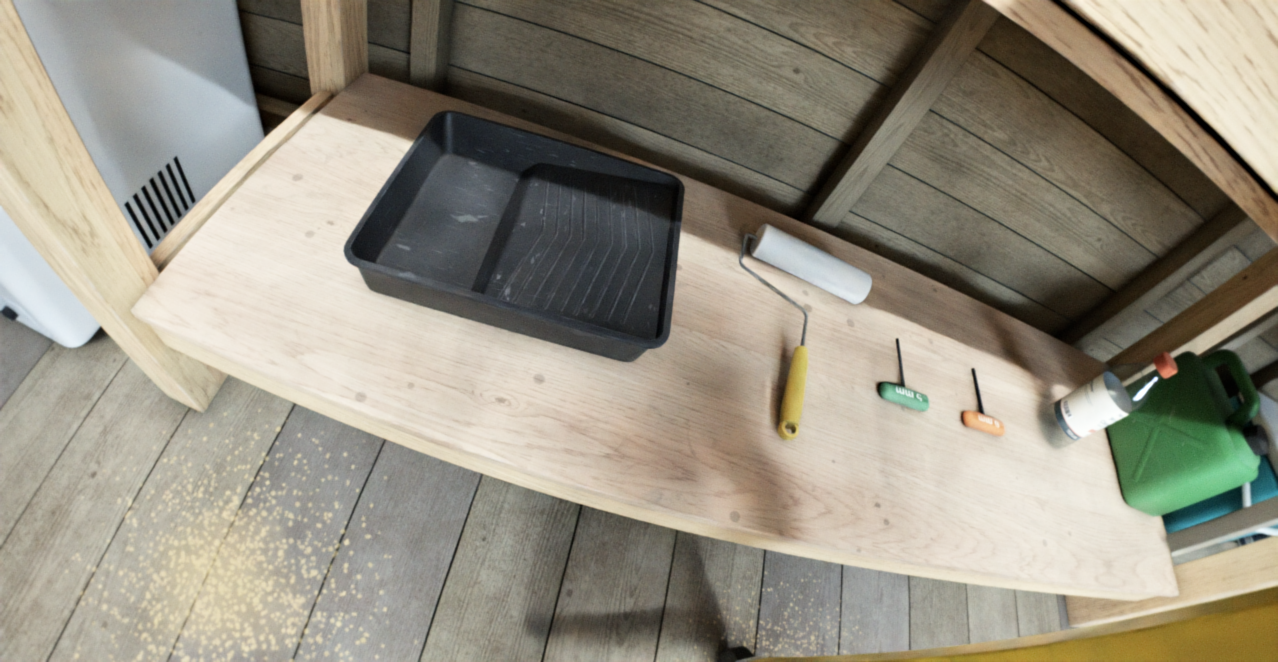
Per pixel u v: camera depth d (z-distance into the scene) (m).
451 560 0.606
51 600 0.390
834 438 0.594
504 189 0.664
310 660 0.478
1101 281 0.885
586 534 0.680
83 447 0.499
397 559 0.583
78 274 0.344
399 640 0.527
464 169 0.664
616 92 0.815
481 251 0.595
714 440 0.547
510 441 0.480
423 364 0.497
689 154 0.885
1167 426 0.657
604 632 0.607
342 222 0.561
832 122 0.781
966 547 0.553
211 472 0.556
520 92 0.842
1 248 0.377
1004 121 0.701
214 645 0.445
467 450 0.463
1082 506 0.654
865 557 0.554
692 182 0.795
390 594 0.556
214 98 0.655
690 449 0.532
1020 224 0.838
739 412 0.577
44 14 0.339
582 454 0.495
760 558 0.727
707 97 0.794
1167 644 0.171
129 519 0.481
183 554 0.487
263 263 0.498
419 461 0.667
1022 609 0.785
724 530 0.536
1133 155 0.671
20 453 0.456
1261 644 0.133
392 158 0.643
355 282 0.523
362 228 0.491
